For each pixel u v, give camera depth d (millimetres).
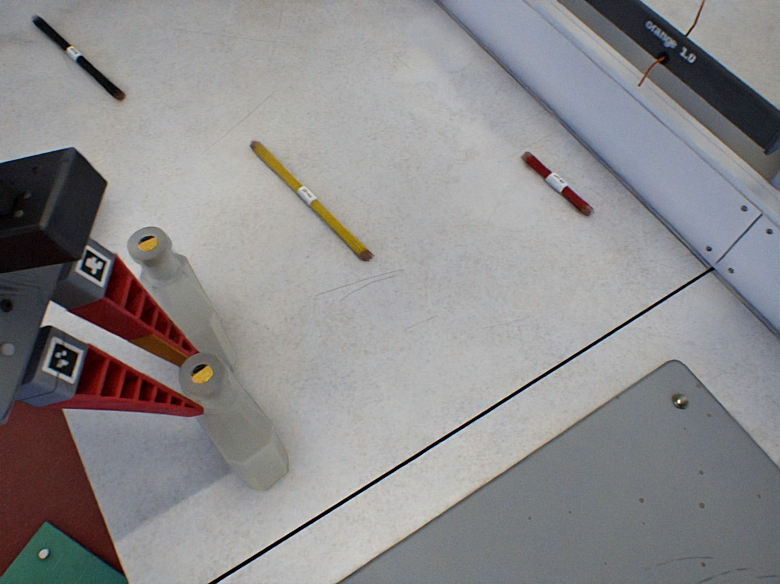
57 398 292
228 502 486
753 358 561
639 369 553
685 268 609
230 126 687
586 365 553
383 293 585
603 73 613
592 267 606
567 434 519
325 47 757
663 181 611
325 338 560
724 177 547
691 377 548
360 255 599
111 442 507
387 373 544
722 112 483
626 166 646
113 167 653
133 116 691
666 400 537
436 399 534
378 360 550
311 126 690
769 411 536
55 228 221
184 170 653
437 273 598
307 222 624
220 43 756
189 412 373
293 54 749
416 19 789
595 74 623
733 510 491
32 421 1422
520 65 721
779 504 494
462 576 462
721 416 531
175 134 679
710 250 597
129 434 511
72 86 712
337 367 546
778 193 530
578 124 681
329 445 511
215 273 591
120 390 321
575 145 687
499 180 658
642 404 534
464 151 678
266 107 703
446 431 520
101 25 767
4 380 260
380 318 571
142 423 516
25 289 279
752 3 828
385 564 465
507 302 584
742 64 765
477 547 472
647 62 645
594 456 510
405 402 531
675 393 540
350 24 780
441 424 522
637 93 590
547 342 564
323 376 541
